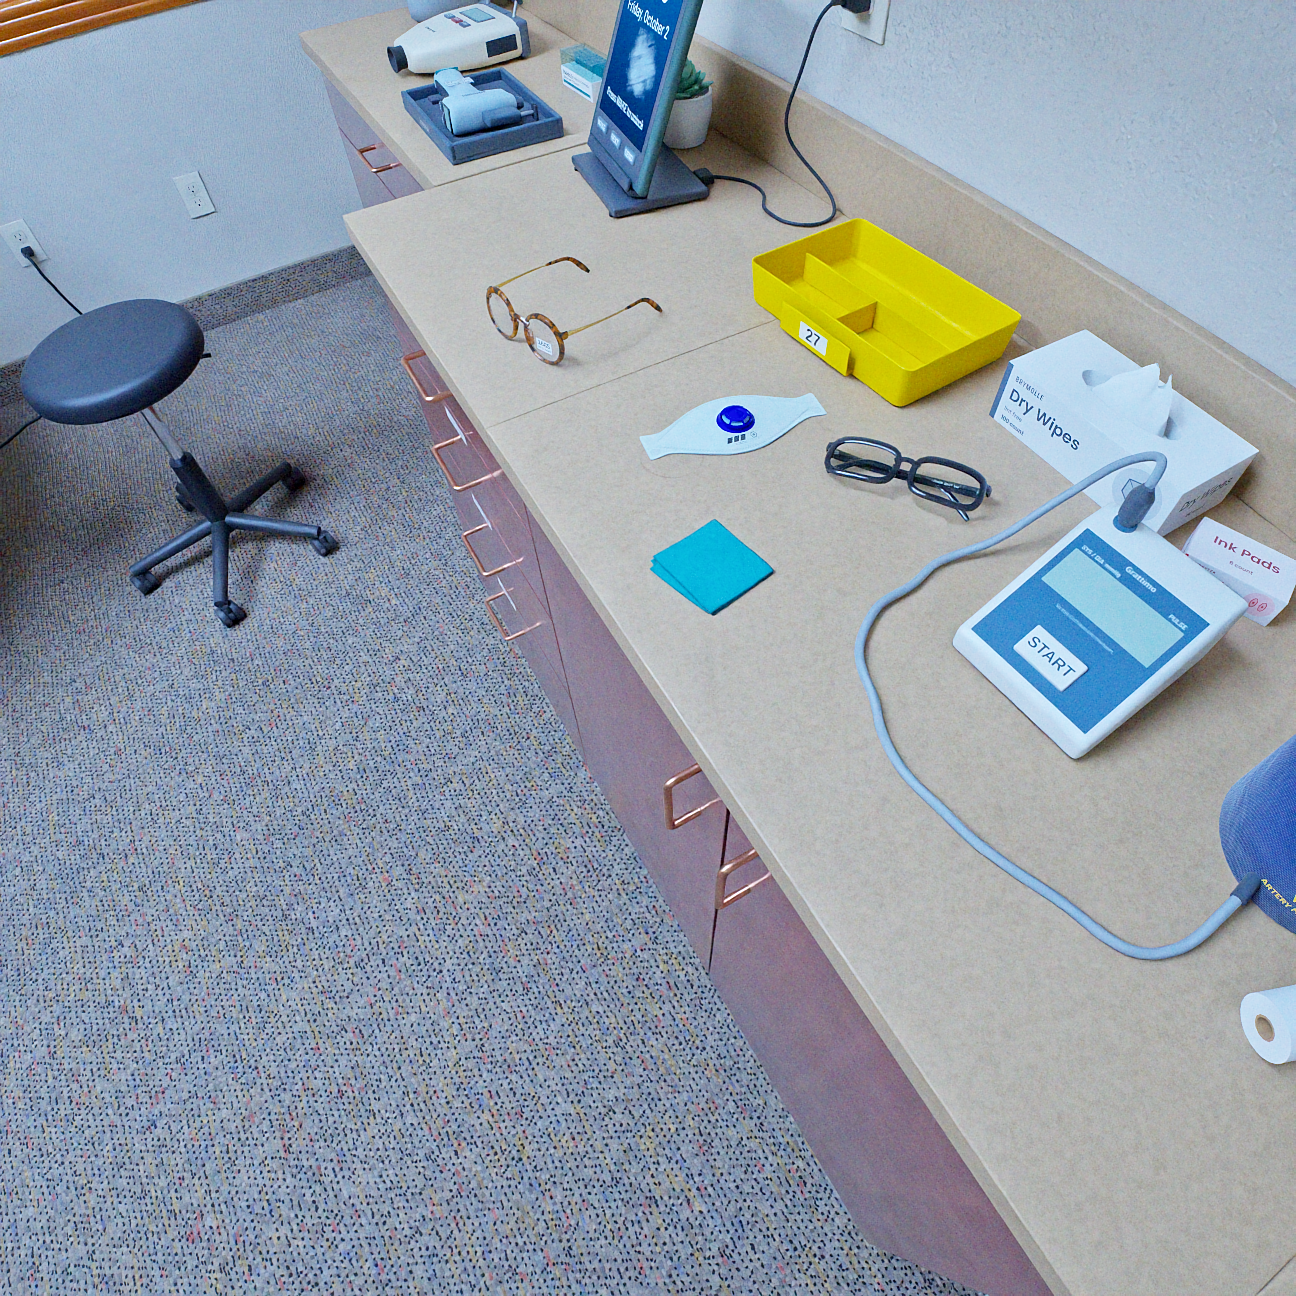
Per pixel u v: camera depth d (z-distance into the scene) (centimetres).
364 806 144.3
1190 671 56.0
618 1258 104.8
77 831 142.6
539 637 118.1
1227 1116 40.1
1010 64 67.9
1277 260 56.1
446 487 190.8
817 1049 72.2
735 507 66.4
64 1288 102.4
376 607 170.6
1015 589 55.1
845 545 63.7
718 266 87.7
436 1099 116.7
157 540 184.3
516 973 127.1
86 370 131.4
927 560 62.6
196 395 215.6
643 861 125.1
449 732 152.7
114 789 147.4
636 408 74.0
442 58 120.8
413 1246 105.9
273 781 147.6
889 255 83.1
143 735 154.0
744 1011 101.2
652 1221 107.2
